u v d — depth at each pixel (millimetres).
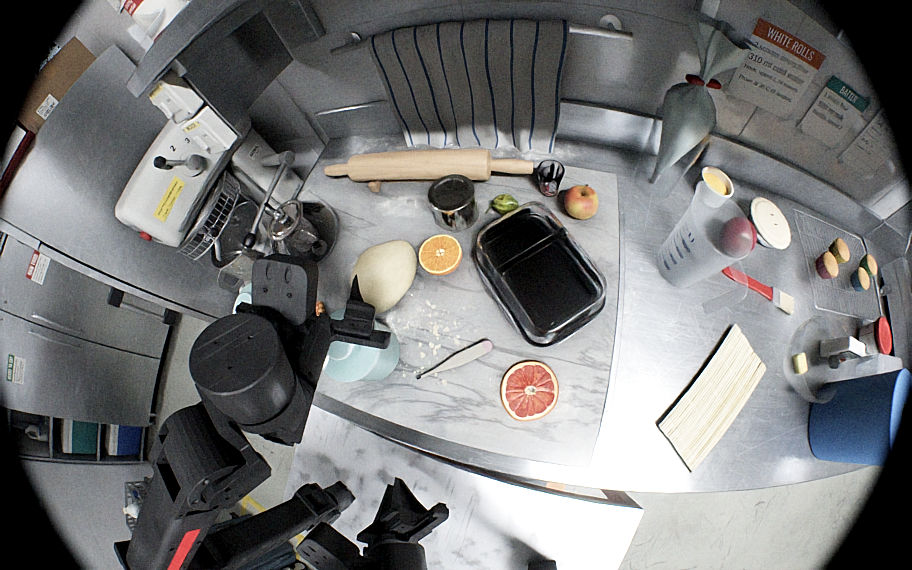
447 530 419
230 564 174
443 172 497
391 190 574
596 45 348
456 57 398
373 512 453
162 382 1734
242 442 141
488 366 413
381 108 602
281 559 929
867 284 207
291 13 364
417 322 460
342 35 425
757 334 334
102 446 1117
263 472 151
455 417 395
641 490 309
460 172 488
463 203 440
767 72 211
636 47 319
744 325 348
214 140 333
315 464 510
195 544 117
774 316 331
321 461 510
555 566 344
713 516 744
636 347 392
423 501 449
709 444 293
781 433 255
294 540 1106
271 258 177
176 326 1907
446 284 473
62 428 694
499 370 408
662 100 391
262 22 360
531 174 518
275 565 875
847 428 137
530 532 390
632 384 374
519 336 419
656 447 329
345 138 722
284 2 335
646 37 293
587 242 447
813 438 211
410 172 513
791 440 241
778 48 162
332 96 600
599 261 432
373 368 370
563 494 420
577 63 396
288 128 738
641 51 322
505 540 392
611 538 348
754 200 376
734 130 357
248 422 136
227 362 126
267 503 1214
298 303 184
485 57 389
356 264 495
